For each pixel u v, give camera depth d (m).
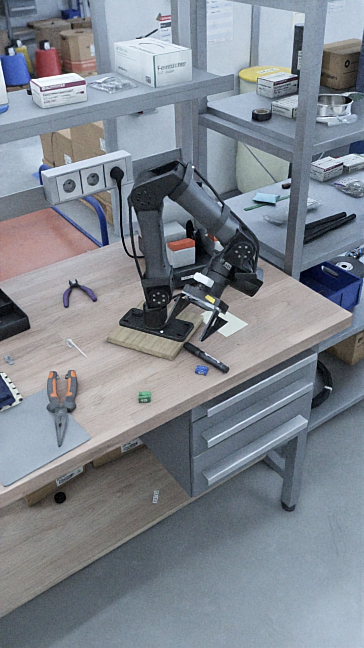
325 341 2.055
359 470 2.243
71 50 6.663
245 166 3.875
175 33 1.674
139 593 1.877
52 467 1.182
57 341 1.516
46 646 1.754
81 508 1.907
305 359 1.559
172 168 1.310
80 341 1.512
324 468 2.256
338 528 2.044
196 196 1.273
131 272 1.780
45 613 1.835
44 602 1.863
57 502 1.924
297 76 1.918
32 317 1.606
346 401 2.376
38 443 1.229
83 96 1.413
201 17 1.688
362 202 2.074
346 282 2.212
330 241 1.854
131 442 2.065
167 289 1.421
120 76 1.603
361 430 2.407
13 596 1.674
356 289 2.161
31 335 1.540
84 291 1.703
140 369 1.416
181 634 1.769
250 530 2.048
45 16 9.305
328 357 2.601
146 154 3.661
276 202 2.097
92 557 1.765
